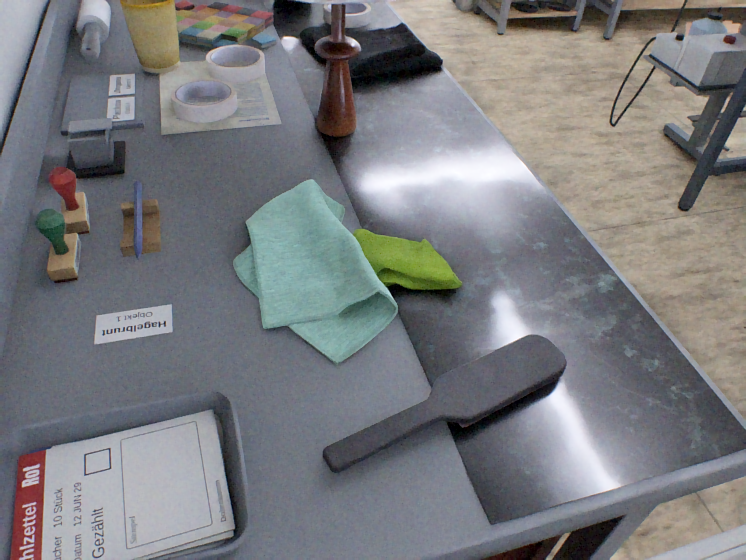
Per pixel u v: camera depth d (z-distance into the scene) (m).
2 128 0.688
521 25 3.662
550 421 0.499
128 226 0.650
